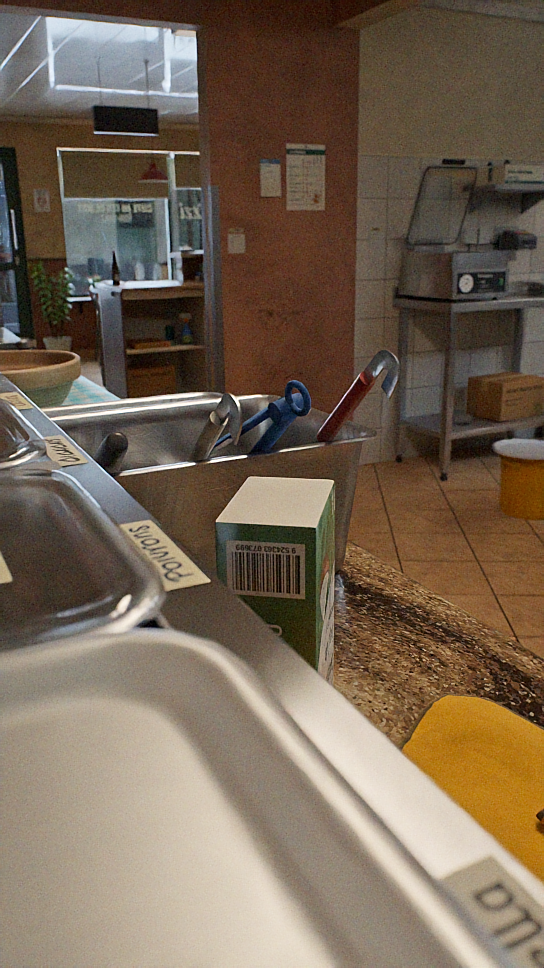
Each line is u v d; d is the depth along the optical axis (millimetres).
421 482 4074
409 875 128
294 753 159
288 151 3736
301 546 459
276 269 3872
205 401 949
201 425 949
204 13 3412
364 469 4317
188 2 3372
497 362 4636
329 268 3997
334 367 4162
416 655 660
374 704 592
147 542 329
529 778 504
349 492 788
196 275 5886
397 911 123
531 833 460
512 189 4056
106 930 129
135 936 128
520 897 150
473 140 4171
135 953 125
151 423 921
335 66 3733
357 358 4207
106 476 424
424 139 4042
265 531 461
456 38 3972
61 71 5760
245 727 170
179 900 135
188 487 701
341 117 3813
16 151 7852
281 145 3718
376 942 122
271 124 3670
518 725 543
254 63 3562
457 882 154
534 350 4738
